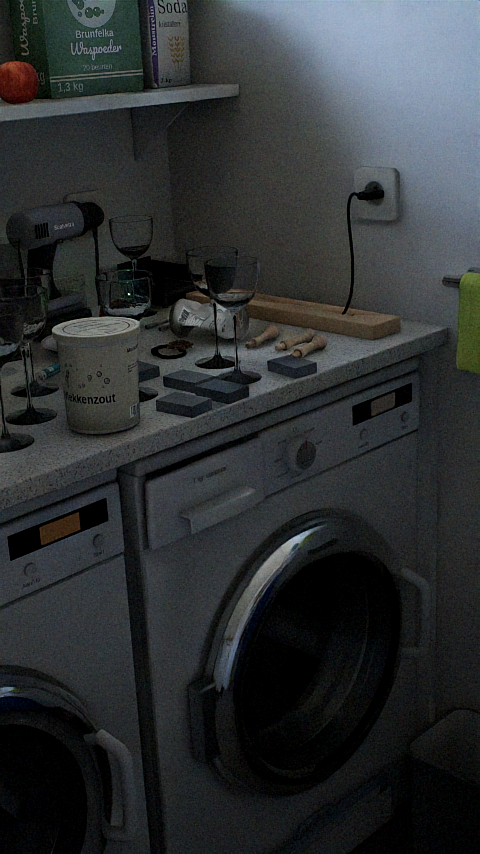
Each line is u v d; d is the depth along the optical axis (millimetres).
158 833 1665
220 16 1996
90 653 1496
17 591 1385
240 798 1755
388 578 1845
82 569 1453
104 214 2086
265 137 1999
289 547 1664
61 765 1466
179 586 1565
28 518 1377
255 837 1802
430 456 1903
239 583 1639
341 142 1885
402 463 1886
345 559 1782
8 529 1357
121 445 1383
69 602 1453
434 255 1816
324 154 1917
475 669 1989
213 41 2024
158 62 1965
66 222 1847
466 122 1712
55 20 1785
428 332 1800
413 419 1876
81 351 1378
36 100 1810
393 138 1811
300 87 1915
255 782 1699
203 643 1623
